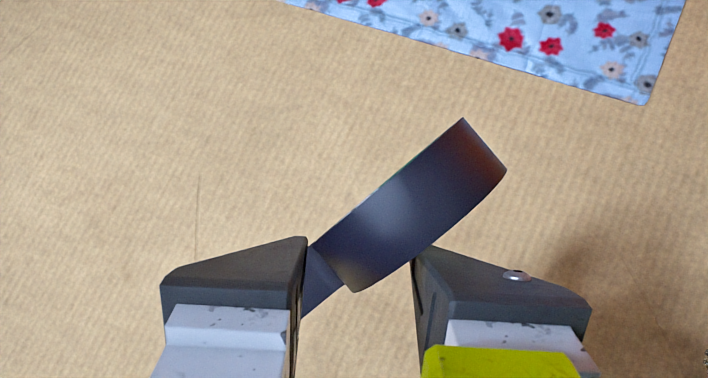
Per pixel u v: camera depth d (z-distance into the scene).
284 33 0.336
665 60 0.293
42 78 0.358
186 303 0.106
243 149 0.322
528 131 0.297
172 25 0.351
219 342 0.100
